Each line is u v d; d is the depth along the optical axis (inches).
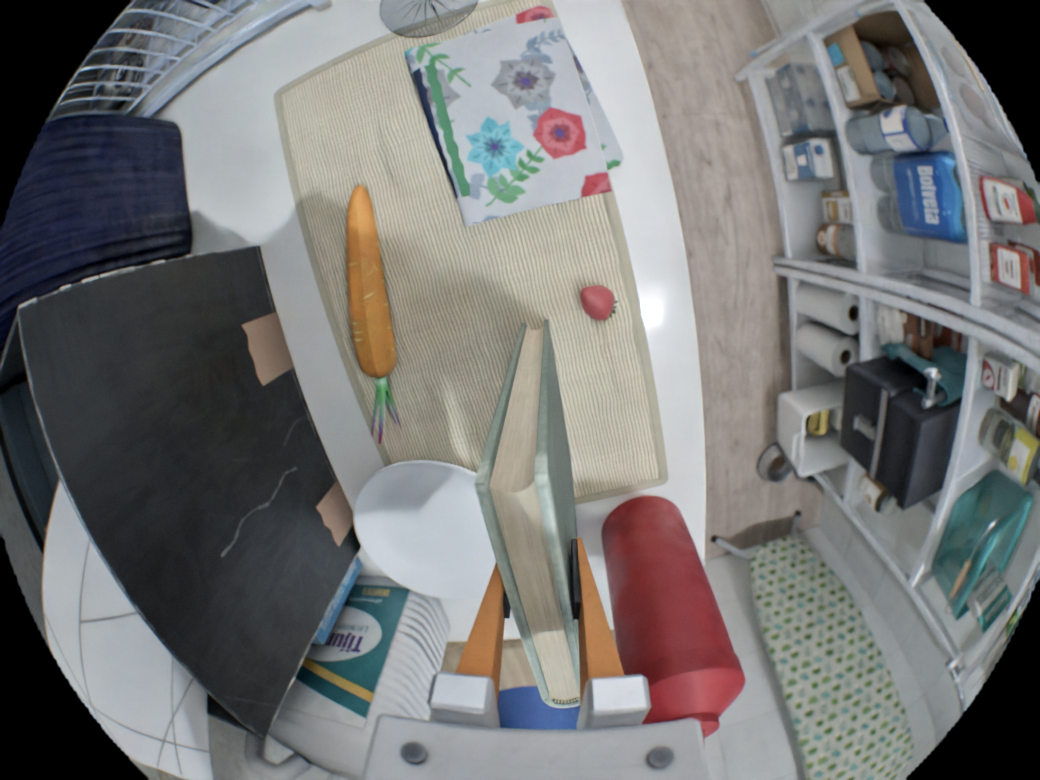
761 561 48.31
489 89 9.77
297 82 9.90
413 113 10.36
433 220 11.42
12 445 5.05
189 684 6.76
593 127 10.22
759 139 40.29
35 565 5.86
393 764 2.44
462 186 10.35
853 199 25.92
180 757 4.54
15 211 2.60
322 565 12.25
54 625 2.76
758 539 58.78
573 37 9.47
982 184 11.45
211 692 5.83
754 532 58.31
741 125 39.95
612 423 13.19
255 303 11.46
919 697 20.89
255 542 9.52
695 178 42.77
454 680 3.51
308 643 10.15
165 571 6.16
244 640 7.75
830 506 53.44
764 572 46.51
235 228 11.67
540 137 10.37
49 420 3.86
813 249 39.86
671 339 12.33
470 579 15.27
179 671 6.69
